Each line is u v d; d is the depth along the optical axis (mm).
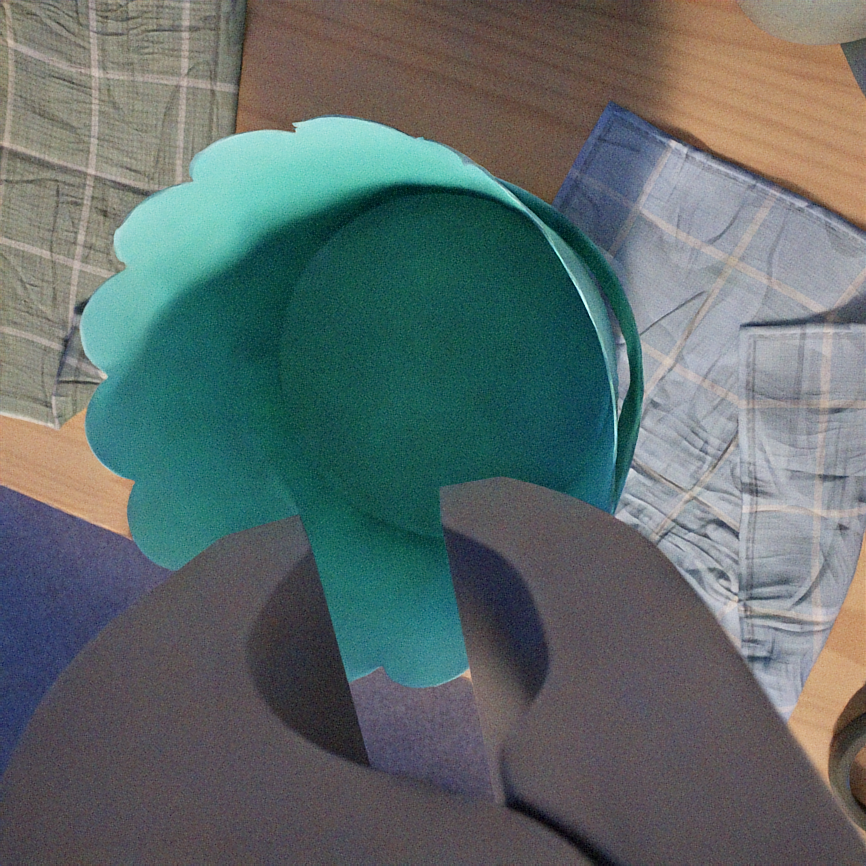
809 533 347
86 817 66
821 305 329
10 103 391
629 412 292
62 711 81
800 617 349
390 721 1391
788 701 359
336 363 380
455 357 363
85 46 375
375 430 381
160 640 92
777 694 359
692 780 59
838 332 328
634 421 287
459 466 373
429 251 358
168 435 316
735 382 346
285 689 100
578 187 340
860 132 312
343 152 274
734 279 332
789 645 353
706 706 66
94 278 405
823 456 338
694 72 320
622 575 87
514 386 357
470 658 123
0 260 415
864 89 285
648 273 343
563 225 328
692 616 77
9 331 425
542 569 91
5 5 379
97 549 1444
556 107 335
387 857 58
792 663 354
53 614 1507
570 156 339
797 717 378
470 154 348
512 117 340
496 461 367
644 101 327
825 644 366
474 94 342
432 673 267
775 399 340
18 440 443
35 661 1547
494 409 362
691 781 59
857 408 330
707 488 360
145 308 295
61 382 411
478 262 352
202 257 306
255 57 359
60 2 373
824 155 317
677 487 363
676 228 336
